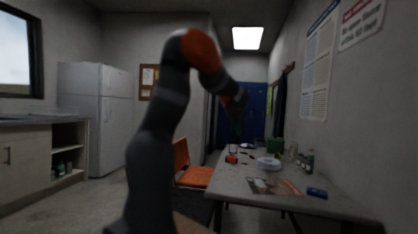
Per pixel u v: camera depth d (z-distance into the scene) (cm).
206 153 401.0
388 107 75.8
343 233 84.3
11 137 166.5
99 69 243.5
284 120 248.2
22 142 174.0
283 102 251.0
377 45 85.0
